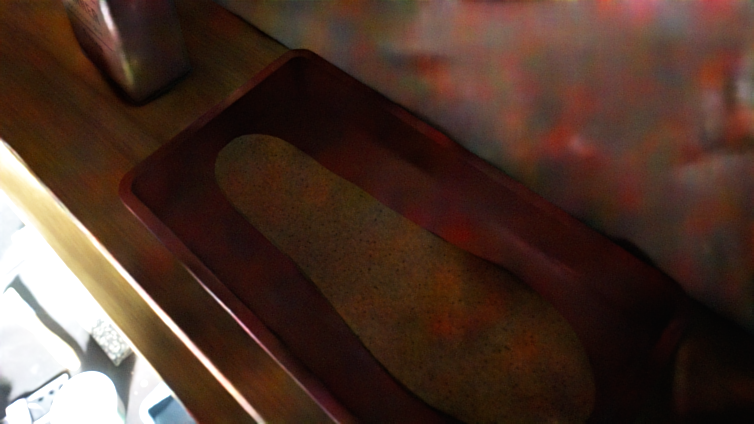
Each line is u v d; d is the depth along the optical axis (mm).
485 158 518
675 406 391
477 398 392
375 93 528
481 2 434
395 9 499
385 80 558
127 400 1082
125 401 1081
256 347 432
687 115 370
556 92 429
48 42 666
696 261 421
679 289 398
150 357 723
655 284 402
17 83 626
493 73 461
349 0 534
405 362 409
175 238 444
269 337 392
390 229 464
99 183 535
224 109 527
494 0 425
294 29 618
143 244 492
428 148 499
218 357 429
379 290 445
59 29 680
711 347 414
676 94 367
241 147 533
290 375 379
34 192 893
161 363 717
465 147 529
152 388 1094
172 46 586
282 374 419
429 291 442
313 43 607
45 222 857
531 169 487
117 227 505
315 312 443
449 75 496
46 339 1153
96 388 1033
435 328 425
